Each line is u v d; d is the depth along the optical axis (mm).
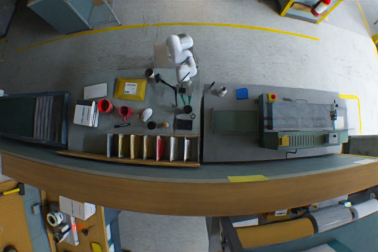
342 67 2163
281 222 766
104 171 953
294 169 1001
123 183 792
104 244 1201
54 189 798
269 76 2193
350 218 642
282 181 760
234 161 1513
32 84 2349
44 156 1102
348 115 2067
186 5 2372
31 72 2381
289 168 1050
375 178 710
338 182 734
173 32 2320
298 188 749
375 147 1255
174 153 1296
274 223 772
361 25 2250
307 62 2196
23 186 966
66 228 1126
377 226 438
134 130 1374
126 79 1417
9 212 797
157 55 1574
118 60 2304
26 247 843
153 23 2353
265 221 1144
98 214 1240
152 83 1413
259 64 2217
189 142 1320
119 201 781
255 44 2254
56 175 807
